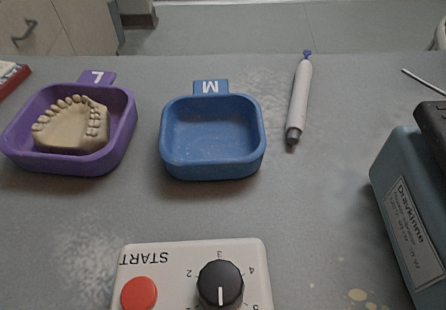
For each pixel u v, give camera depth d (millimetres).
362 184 264
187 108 303
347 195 257
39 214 255
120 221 249
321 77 353
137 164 284
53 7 1184
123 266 184
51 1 1175
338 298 209
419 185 187
